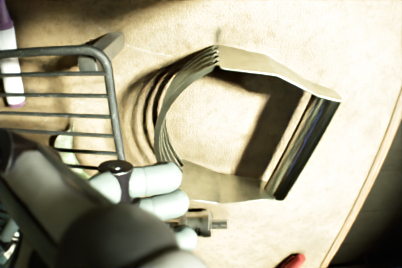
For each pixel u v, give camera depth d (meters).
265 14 0.193
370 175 0.265
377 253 1.754
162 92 0.230
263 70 0.173
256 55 0.197
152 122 0.245
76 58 0.217
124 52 0.213
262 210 0.296
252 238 0.323
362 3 0.182
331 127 0.238
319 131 0.200
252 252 0.339
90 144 0.262
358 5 0.183
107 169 0.107
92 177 0.098
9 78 0.210
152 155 0.264
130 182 0.109
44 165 0.058
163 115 0.190
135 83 0.227
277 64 0.195
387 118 0.230
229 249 0.336
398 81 0.210
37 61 0.220
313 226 0.308
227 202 0.232
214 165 0.266
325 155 0.254
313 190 0.278
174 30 0.203
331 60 0.207
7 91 0.216
